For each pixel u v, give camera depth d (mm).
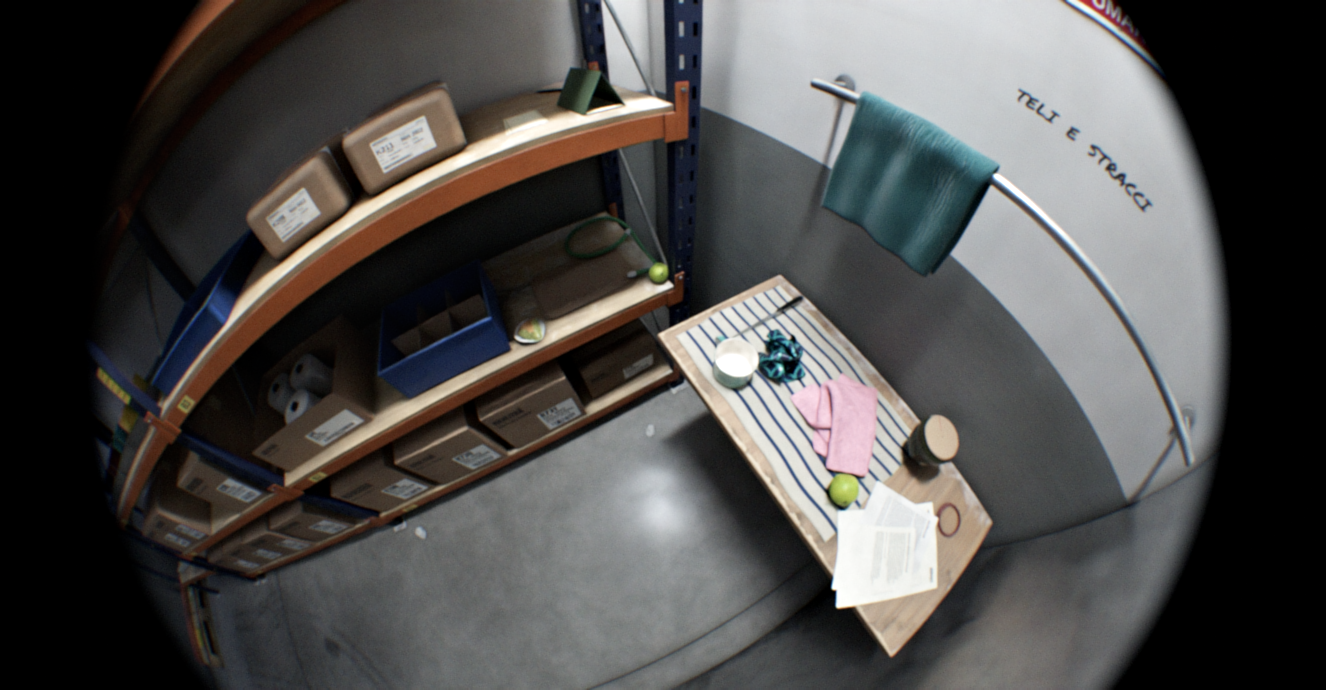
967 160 291
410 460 1010
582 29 733
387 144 418
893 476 620
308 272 411
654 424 1661
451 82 699
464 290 1036
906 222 439
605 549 1312
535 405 1209
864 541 545
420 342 839
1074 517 259
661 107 602
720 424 742
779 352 737
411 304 947
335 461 762
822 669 580
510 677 918
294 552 909
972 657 247
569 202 1294
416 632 977
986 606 339
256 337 381
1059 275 269
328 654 715
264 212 311
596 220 1313
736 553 1281
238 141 314
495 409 1110
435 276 1178
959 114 318
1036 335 344
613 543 1329
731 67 699
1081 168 161
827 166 643
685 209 869
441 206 519
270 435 653
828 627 798
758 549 1283
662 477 1504
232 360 347
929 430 554
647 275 1139
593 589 1204
